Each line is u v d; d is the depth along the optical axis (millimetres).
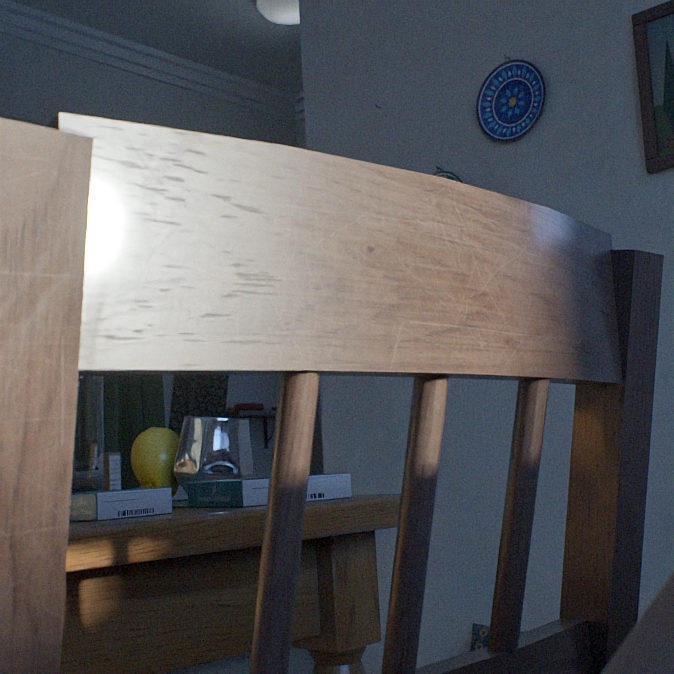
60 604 336
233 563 857
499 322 473
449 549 2478
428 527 453
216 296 370
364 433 2691
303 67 2926
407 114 2642
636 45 2174
